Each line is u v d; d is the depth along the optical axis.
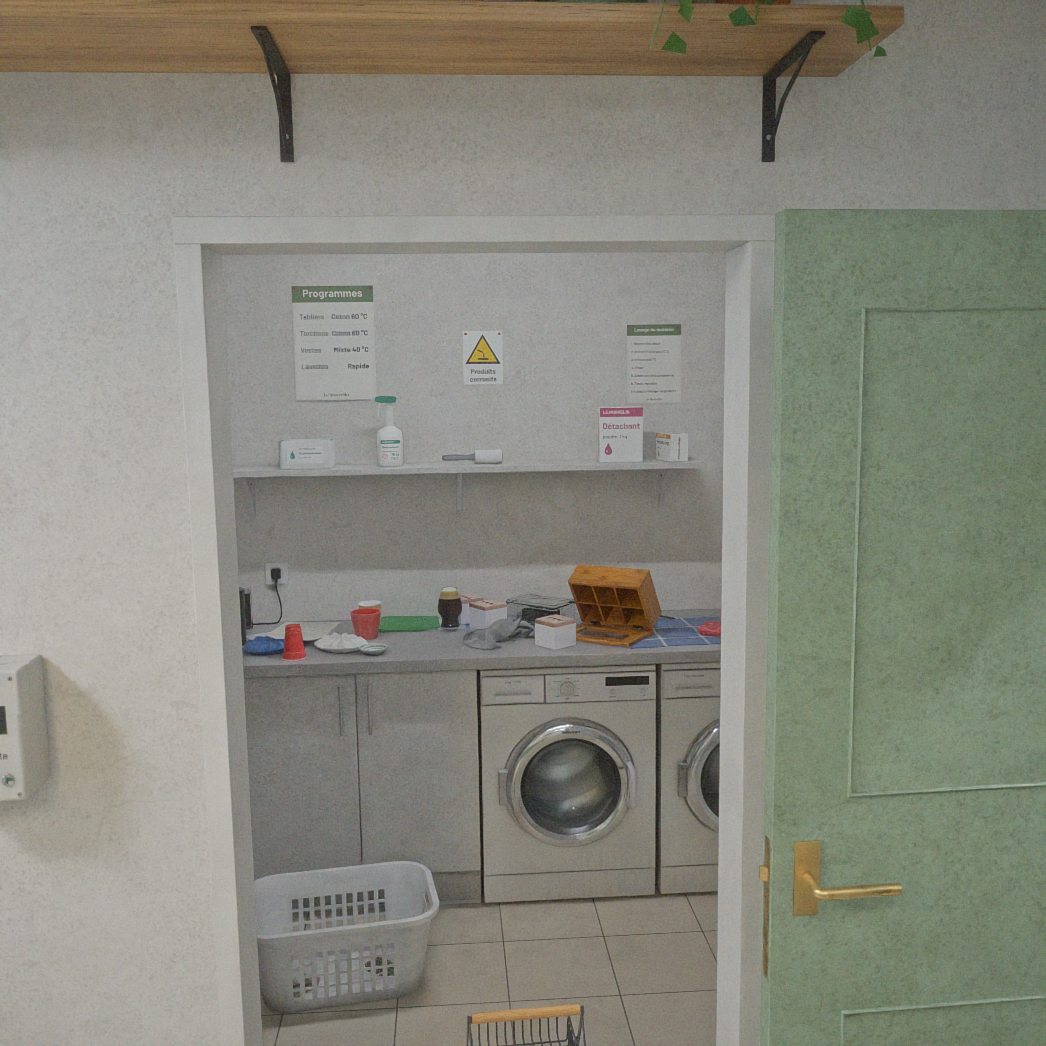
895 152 1.832
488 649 3.514
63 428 1.793
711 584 4.085
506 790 3.520
